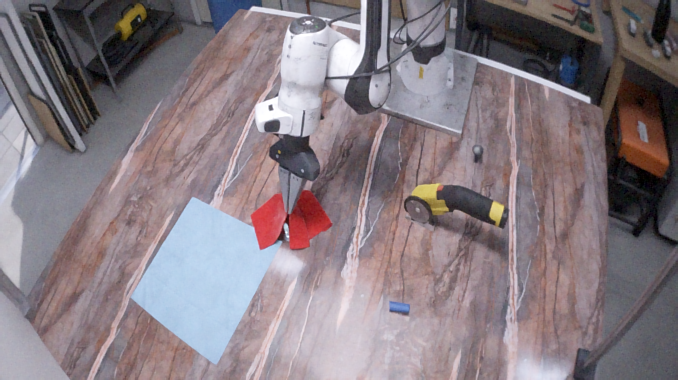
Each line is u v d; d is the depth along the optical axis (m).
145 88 3.016
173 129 1.257
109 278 0.964
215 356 0.808
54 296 0.951
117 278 0.961
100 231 1.063
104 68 2.774
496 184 0.931
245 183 1.076
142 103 2.908
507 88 1.115
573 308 0.695
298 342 0.802
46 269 1.011
